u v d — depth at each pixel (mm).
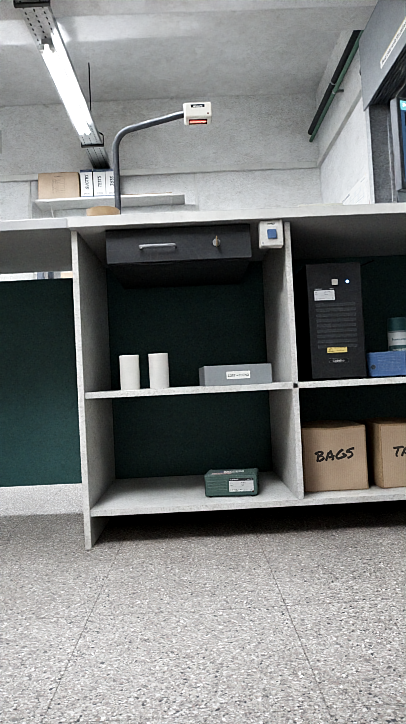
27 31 3491
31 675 994
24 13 3173
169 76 5305
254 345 2375
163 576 1484
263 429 2368
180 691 921
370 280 2387
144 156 5699
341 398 2375
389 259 2390
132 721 842
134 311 2372
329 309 1889
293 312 1797
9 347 2360
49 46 3422
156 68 5157
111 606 1296
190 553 1675
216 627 1158
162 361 1863
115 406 2363
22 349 2361
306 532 1839
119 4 3380
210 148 5709
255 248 2152
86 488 1768
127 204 5609
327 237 2033
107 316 2353
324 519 1994
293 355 1795
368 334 2382
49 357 2361
